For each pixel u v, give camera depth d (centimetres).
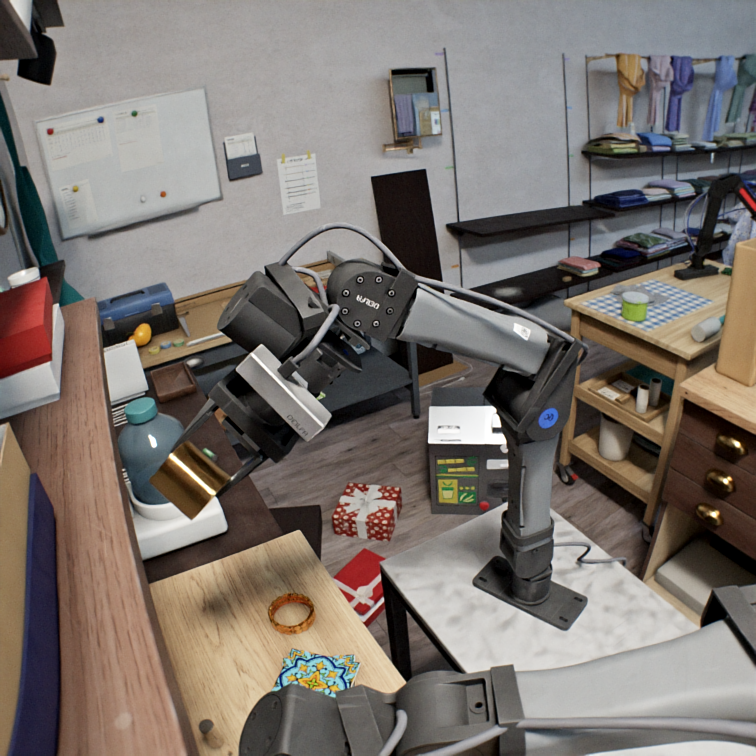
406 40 268.1
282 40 240.2
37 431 35.2
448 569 90.3
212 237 266.0
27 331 36.5
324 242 295.5
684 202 434.3
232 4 221.9
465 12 275.4
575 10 307.2
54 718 15.4
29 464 31.4
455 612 81.8
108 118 217.8
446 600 84.3
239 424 55.0
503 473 211.4
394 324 53.4
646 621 73.1
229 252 273.2
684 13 352.2
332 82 261.0
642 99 364.6
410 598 85.6
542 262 375.2
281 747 28.7
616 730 26.5
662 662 28.3
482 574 87.0
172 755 15.0
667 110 351.9
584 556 83.6
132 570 23.0
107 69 209.5
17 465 23.2
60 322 50.8
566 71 322.9
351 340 52.3
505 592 82.8
